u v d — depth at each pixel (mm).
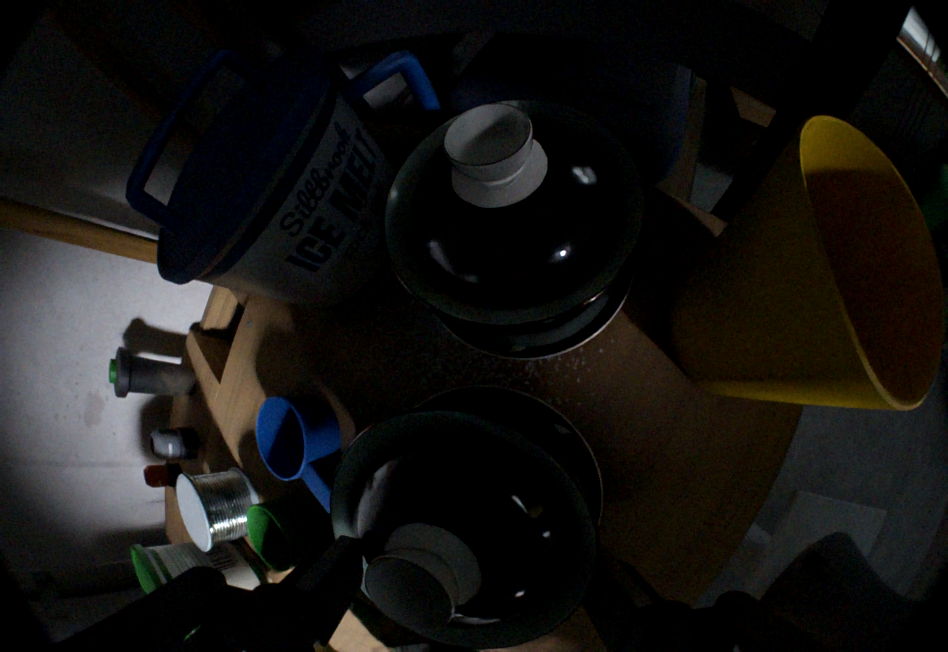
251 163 77
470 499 76
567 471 78
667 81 243
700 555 104
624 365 143
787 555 163
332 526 94
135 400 225
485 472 81
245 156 85
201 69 69
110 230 123
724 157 910
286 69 100
